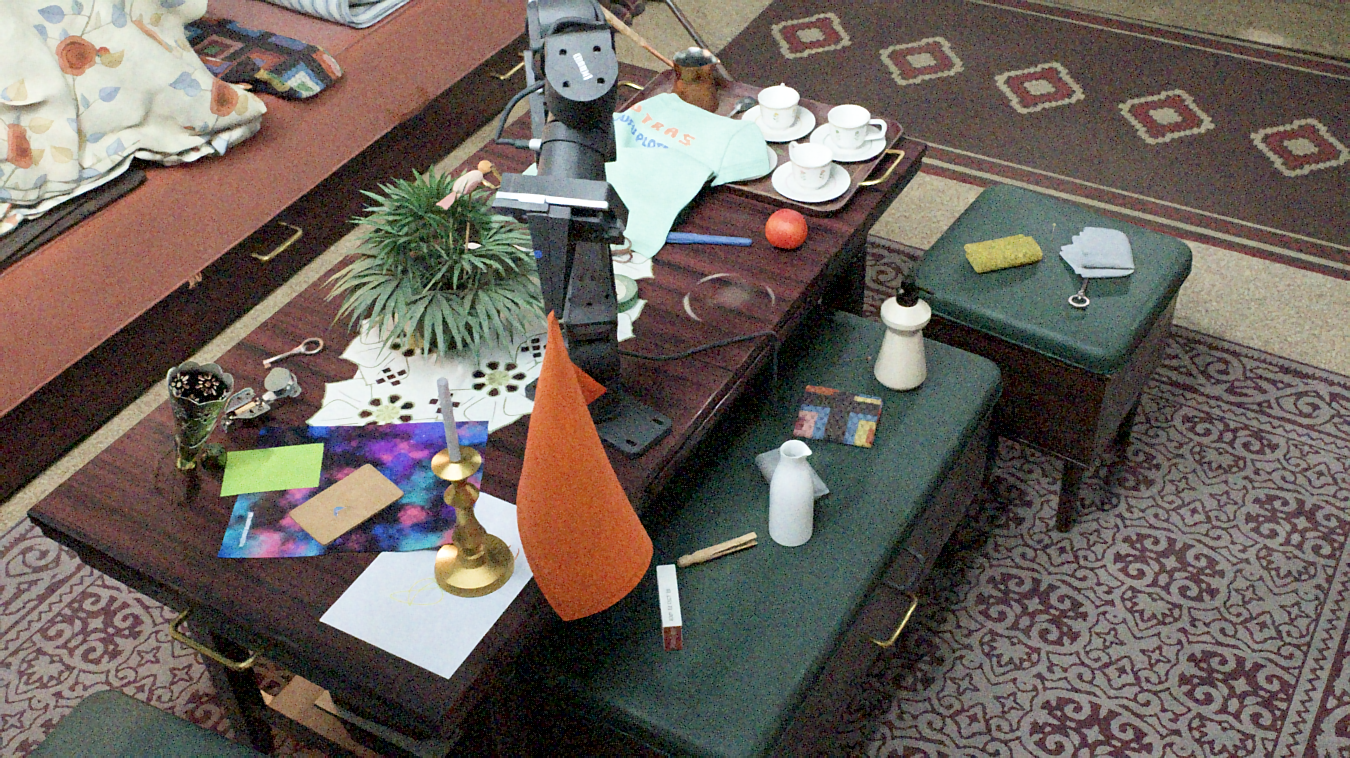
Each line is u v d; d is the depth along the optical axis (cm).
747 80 359.4
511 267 187.1
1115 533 243.0
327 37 291.2
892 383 206.3
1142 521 244.8
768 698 169.5
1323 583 233.4
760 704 168.9
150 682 226.6
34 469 259.0
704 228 209.2
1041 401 227.4
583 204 126.2
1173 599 232.0
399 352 190.5
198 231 270.1
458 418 180.5
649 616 178.5
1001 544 242.0
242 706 205.8
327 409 182.5
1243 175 321.0
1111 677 221.1
